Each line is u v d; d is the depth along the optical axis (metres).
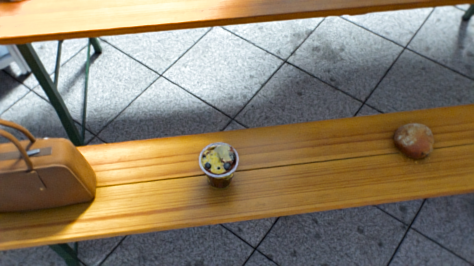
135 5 1.113
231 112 1.877
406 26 2.137
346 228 1.606
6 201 1.052
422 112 1.296
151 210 1.139
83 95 1.929
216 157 1.070
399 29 2.127
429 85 1.947
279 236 1.591
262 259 1.548
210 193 1.164
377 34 2.116
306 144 1.241
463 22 2.150
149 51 2.061
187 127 1.839
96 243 1.582
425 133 1.192
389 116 1.289
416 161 1.210
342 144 1.240
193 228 1.609
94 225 1.119
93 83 1.963
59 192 1.059
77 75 1.988
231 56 2.042
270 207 1.142
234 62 2.023
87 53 1.897
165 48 2.070
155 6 1.111
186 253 1.561
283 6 1.109
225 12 1.099
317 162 1.211
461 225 1.610
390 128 1.267
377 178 1.184
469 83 1.952
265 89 1.942
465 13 2.136
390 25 2.141
